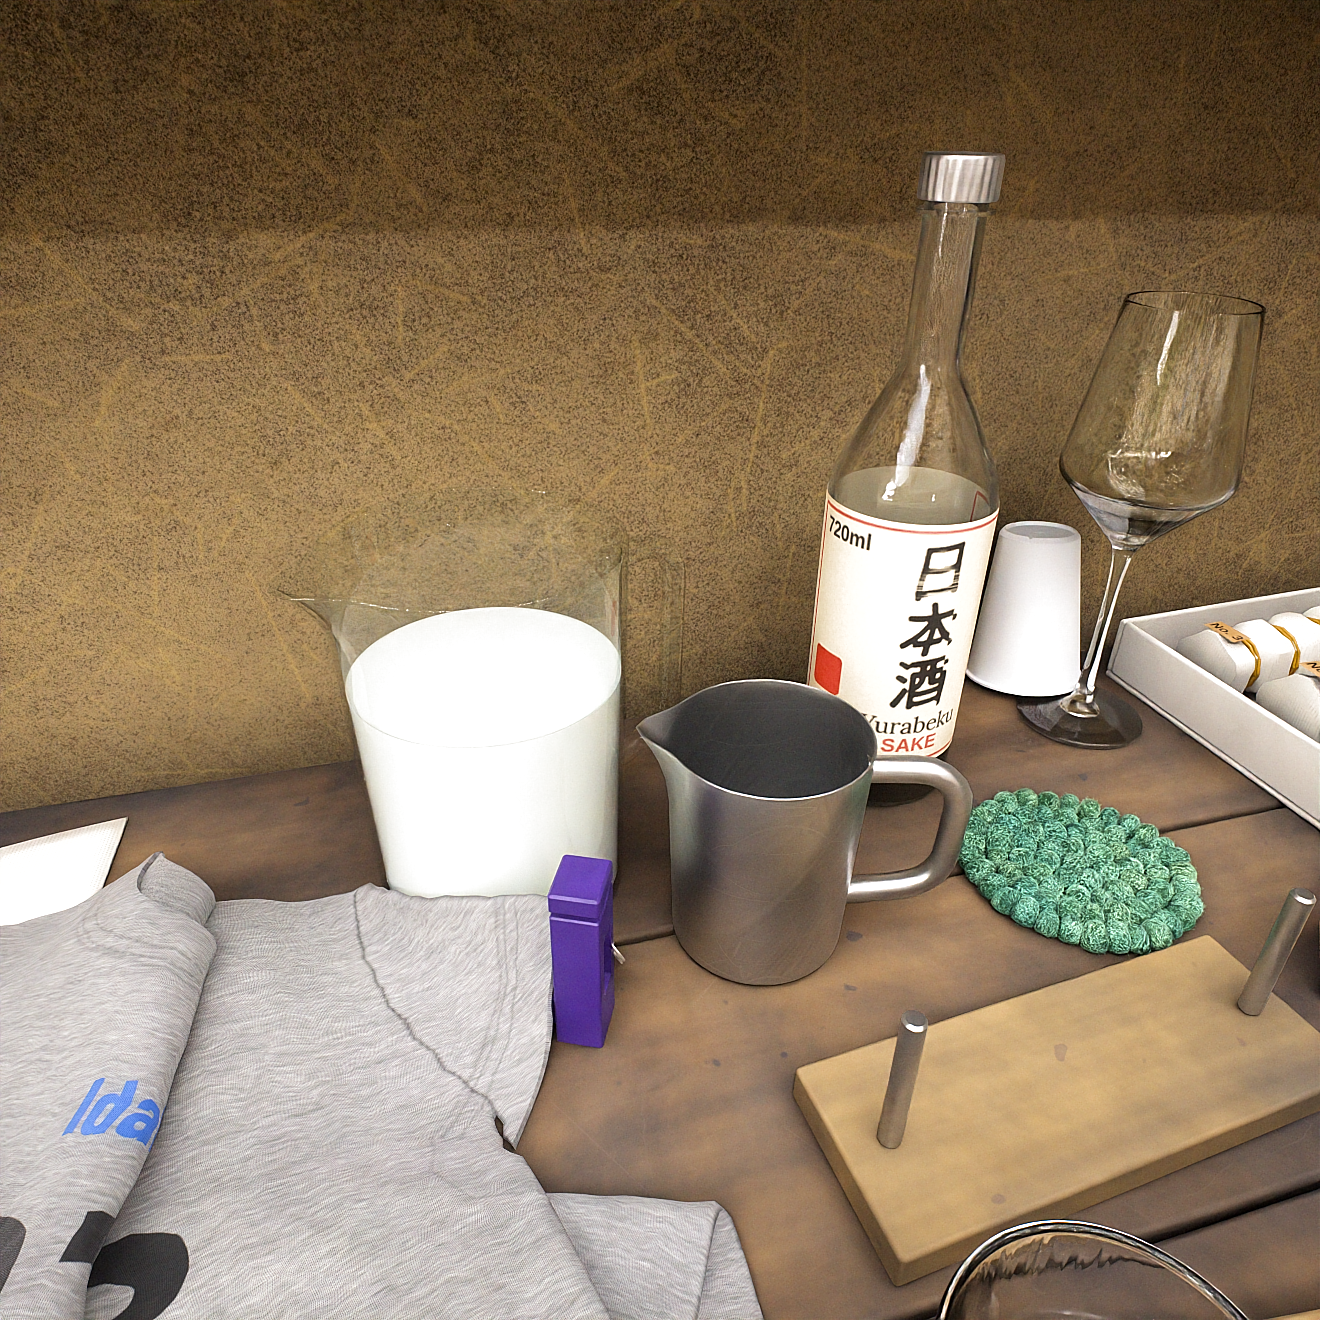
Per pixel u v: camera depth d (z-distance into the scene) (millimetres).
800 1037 365
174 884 385
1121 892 420
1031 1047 344
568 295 448
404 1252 273
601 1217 289
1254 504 635
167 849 450
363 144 395
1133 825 461
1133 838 458
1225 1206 312
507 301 441
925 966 396
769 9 412
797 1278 291
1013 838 454
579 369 466
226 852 449
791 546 551
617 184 430
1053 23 447
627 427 488
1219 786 503
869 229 471
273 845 454
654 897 428
